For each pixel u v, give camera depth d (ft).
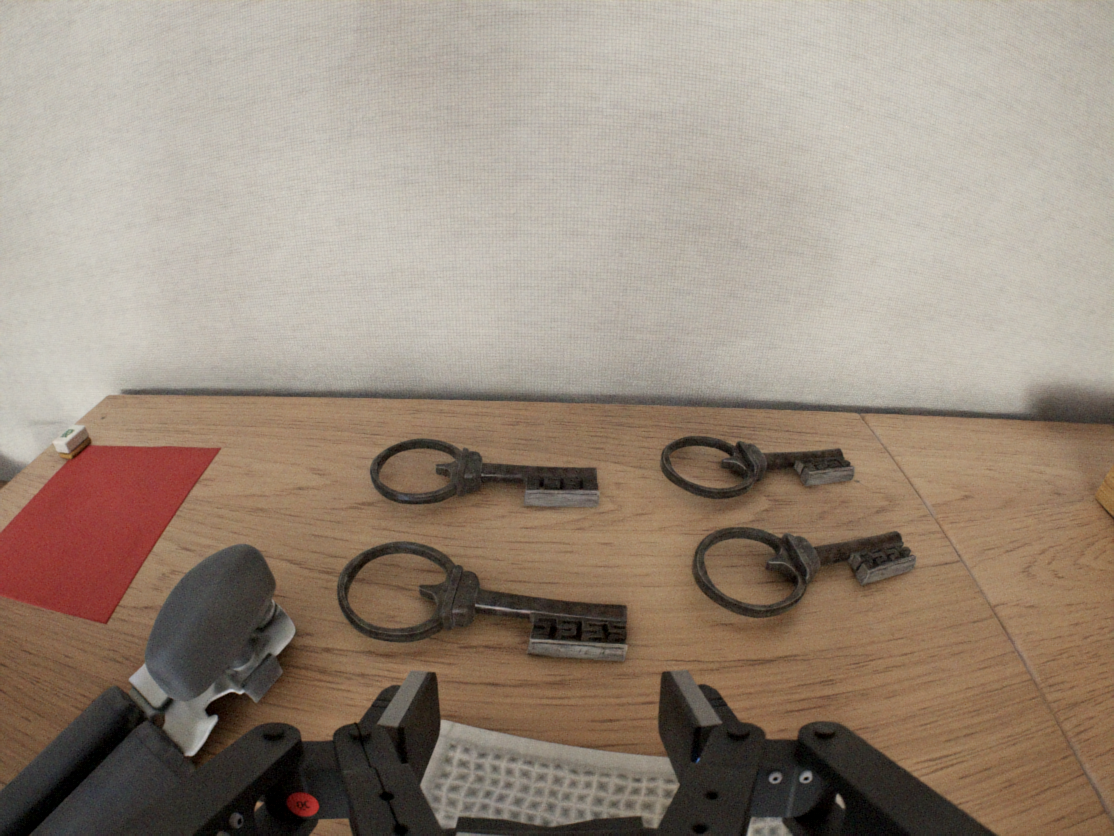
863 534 0.836
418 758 0.349
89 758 0.358
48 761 0.323
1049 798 0.366
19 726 0.412
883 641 0.635
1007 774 0.411
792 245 1.062
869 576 0.721
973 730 0.478
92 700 0.484
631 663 0.645
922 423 1.169
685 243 1.079
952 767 0.443
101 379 1.302
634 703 0.591
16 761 0.372
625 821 0.225
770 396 1.272
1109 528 0.767
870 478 0.977
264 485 0.936
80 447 0.984
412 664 0.633
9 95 0.789
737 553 0.816
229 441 1.060
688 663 0.641
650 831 0.211
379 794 0.213
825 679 0.595
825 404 1.278
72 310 1.166
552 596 0.747
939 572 0.737
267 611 0.613
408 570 0.779
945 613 0.660
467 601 0.679
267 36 0.821
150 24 0.763
